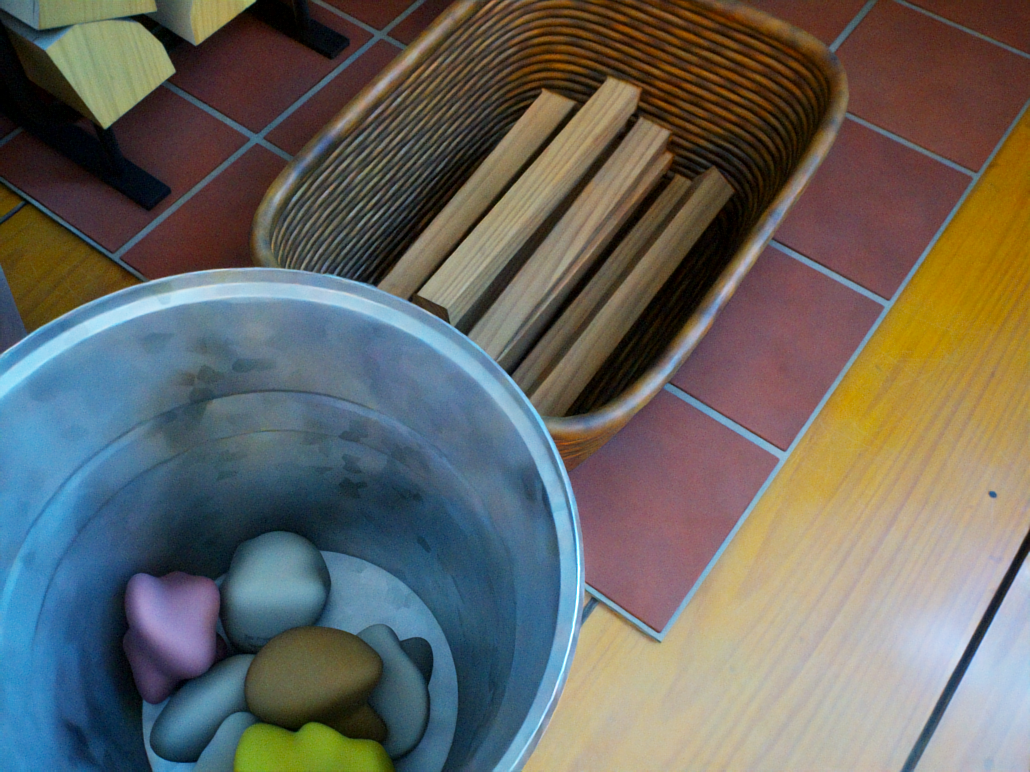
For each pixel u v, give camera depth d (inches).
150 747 18.67
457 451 14.54
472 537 15.73
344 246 22.33
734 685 19.24
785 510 21.08
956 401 22.36
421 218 24.46
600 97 22.43
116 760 16.79
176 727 16.92
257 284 13.79
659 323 23.04
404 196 23.54
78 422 14.37
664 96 24.16
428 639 19.63
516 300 20.77
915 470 21.51
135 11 21.13
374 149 21.64
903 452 21.73
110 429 14.94
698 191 22.96
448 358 13.24
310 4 29.10
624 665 19.47
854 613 19.93
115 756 16.84
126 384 14.50
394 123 21.81
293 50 28.13
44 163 26.07
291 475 17.89
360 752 14.76
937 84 27.12
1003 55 27.66
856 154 25.87
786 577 20.33
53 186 25.66
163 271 24.24
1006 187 25.52
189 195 25.54
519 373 21.56
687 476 21.28
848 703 19.04
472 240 20.43
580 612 11.03
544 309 21.61
